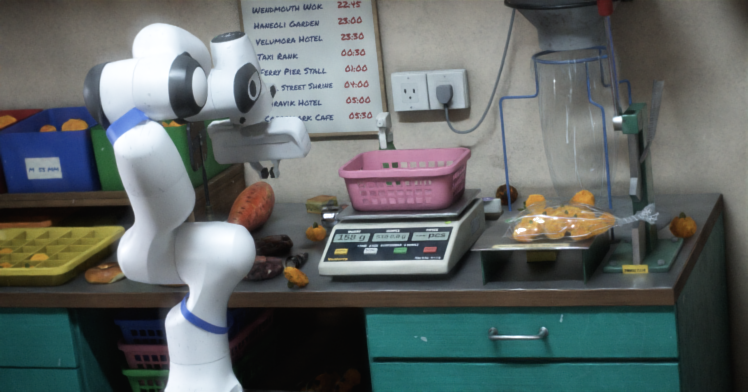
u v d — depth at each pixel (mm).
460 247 3671
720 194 4029
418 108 4169
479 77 4145
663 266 3495
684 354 3496
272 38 4259
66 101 4482
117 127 3092
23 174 4226
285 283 3696
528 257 3646
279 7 4235
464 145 4196
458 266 3687
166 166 3098
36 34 4462
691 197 4025
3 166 4238
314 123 4280
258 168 3691
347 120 4253
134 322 3871
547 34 3764
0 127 4434
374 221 3755
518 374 3543
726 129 4001
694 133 4025
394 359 3709
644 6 3990
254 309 4001
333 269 3647
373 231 3707
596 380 3497
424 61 4175
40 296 3818
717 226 3951
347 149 4286
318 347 4249
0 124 4433
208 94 3472
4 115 4526
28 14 4455
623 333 3457
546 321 3499
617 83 3481
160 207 3134
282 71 4272
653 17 3990
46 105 4502
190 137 3870
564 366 3510
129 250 3253
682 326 3480
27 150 4205
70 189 4201
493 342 3543
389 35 4186
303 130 3631
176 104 3075
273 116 4307
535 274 3576
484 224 3859
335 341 4280
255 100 3503
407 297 3562
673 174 4063
